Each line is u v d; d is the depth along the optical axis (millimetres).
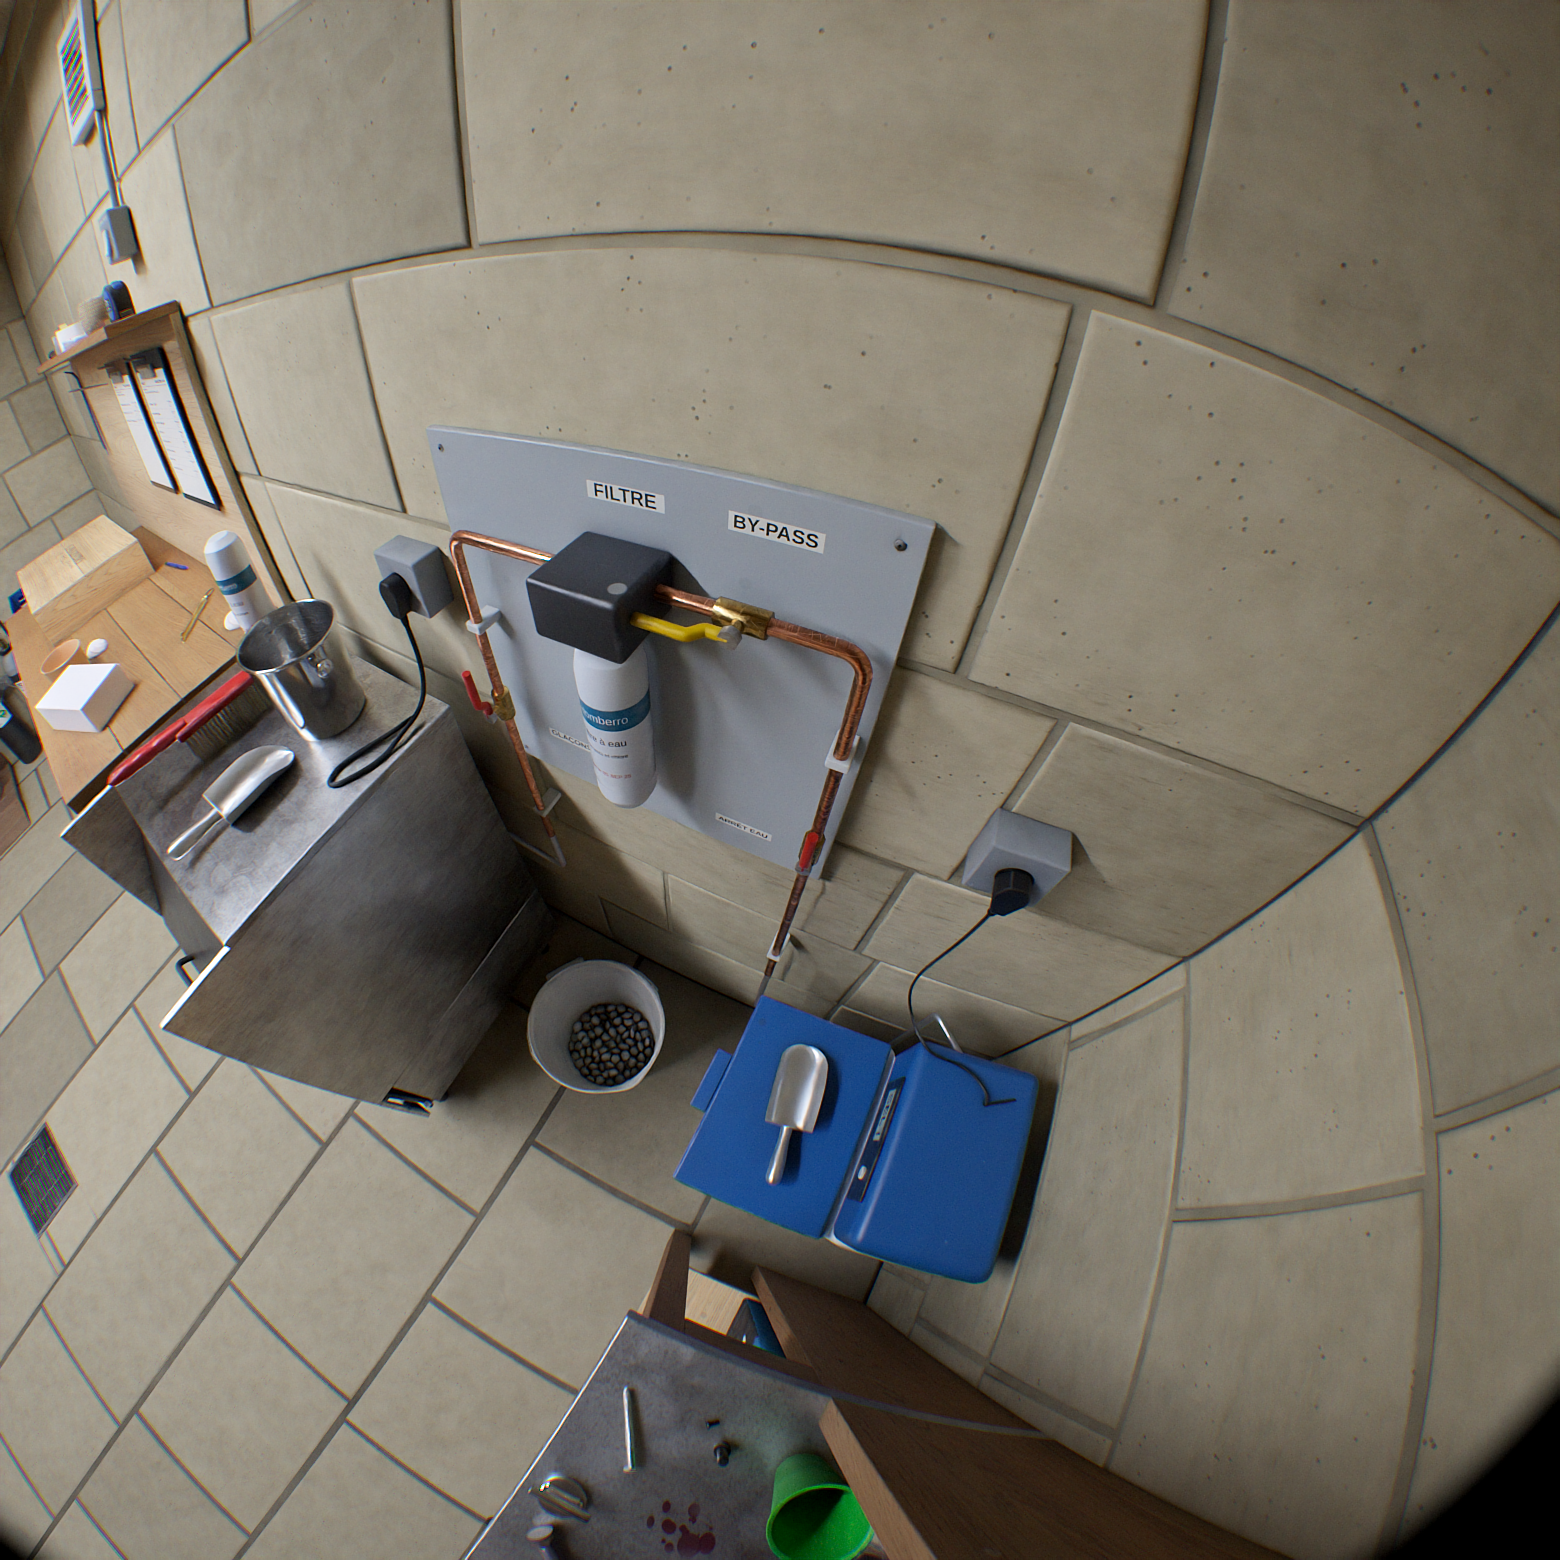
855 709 429
